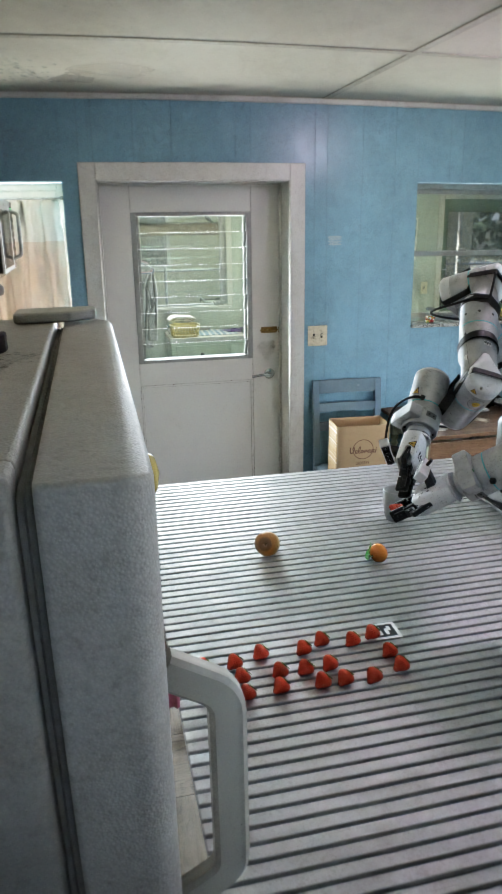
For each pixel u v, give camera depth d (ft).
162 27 7.262
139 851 1.655
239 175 11.677
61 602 1.411
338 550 6.573
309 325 12.808
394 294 13.022
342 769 3.924
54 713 1.515
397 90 10.953
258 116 11.500
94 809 1.586
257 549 6.424
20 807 1.537
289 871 3.300
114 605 1.441
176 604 5.671
